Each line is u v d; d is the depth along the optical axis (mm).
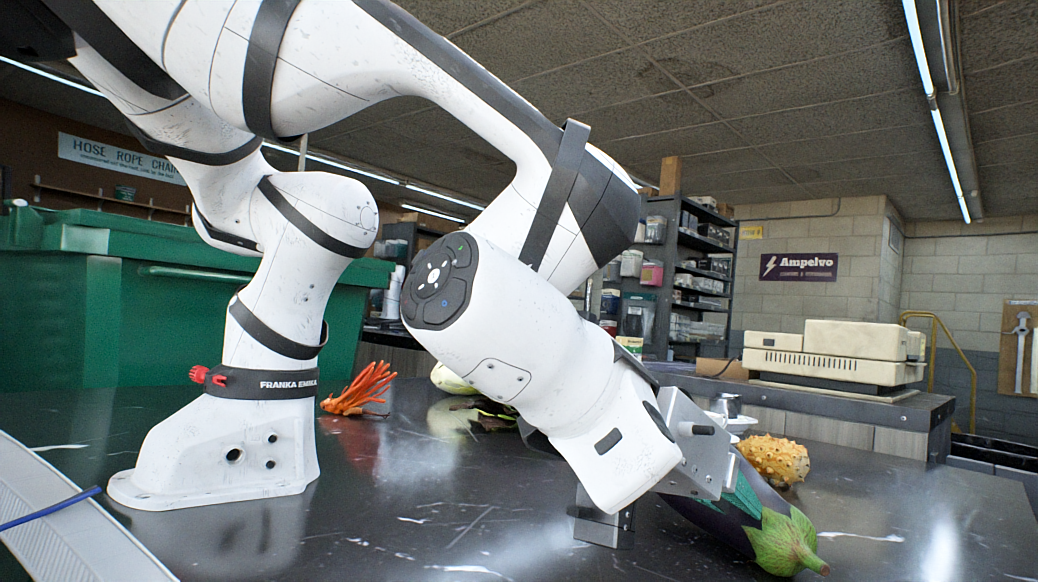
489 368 330
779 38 2748
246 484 632
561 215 383
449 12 2779
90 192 5359
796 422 1420
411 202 7473
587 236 388
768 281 5981
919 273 6256
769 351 1526
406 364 2510
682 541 605
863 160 4430
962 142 3773
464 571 488
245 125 375
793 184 5266
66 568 499
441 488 711
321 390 1426
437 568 490
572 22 2772
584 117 4020
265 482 645
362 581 454
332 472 741
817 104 3460
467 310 313
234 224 665
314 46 346
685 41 2862
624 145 4547
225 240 680
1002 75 3047
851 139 3991
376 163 5796
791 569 517
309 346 676
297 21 342
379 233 7786
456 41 3070
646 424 353
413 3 2725
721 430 454
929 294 6184
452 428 1084
